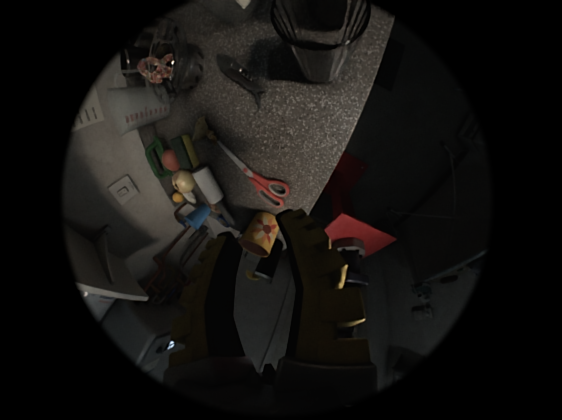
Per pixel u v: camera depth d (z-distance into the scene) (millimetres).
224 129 193
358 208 1172
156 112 154
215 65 110
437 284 320
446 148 373
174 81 93
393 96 433
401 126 531
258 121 167
